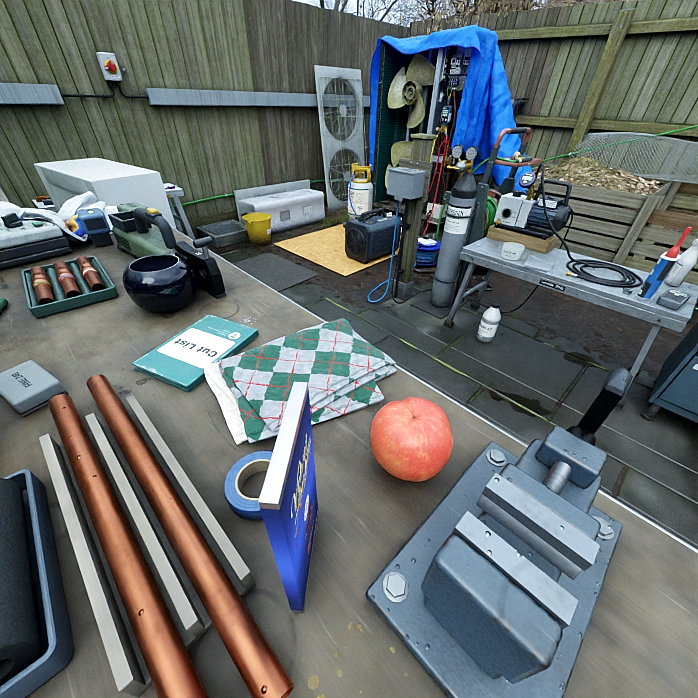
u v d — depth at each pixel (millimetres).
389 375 469
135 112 2561
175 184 2969
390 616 241
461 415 412
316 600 257
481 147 3091
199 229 3097
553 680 216
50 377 415
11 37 2007
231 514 308
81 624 242
